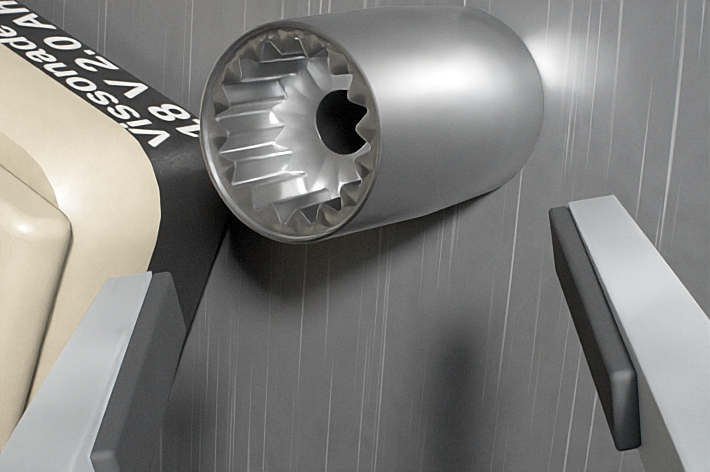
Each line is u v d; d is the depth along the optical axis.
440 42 0.157
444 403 0.197
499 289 0.188
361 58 0.141
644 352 0.084
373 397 0.205
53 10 0.229
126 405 0.094
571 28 0.174
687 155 0.168
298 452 0.216
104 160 0.184
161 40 0.215
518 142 0.173
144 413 0.098
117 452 0.088
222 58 0.150
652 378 0.080
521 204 0.183
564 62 0.175
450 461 0.199
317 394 0.211
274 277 0.211
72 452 0.085
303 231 0.149
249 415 0.221
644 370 0.081
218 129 0.154
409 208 0.156
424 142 0.148
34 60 0.205
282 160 0.162
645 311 0.090
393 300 0.199
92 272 0.185
